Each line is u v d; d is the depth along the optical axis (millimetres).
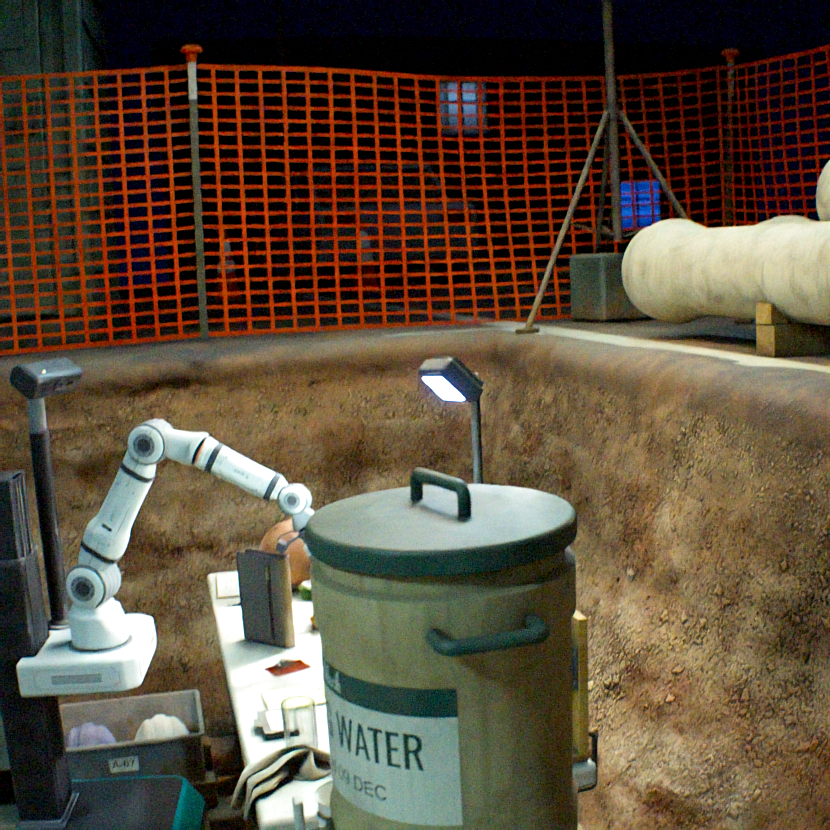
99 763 2998
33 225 4292
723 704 2375
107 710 3321
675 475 2704
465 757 1108
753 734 2259
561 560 1176
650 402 2846
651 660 2661
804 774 2075
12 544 2393
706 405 2544
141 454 2369
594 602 3069
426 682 1096
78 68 4514
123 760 3017
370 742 1136
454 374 2079
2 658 2415
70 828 2483
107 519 2422
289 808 1697
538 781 1151
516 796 1134
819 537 2105
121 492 2407
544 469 3643
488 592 1089
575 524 1186
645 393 2872
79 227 4330
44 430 2562
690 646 2556
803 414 2148
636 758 2564
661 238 3373
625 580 2927
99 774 3003
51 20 4480
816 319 2648
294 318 4687
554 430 3570
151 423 2382
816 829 1972
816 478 2117
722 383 2492
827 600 2092
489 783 1118
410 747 1112
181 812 2574
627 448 2971
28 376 2443
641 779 2515
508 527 1125
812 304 2589
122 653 2435
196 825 2605
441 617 1077
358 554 1092
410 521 1157
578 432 3362
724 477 2465
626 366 2999
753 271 2806
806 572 2159
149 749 3034
